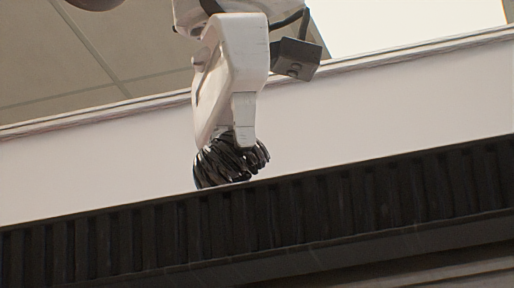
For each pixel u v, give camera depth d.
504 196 0.643
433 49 2.171
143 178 2.243
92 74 4.177
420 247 0.665
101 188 2.258
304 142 2.186
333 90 2.213
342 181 0.674
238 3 1.279
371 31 4.022
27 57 4.063
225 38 1.200
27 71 4.136
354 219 0.660
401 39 4.073
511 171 0.647
